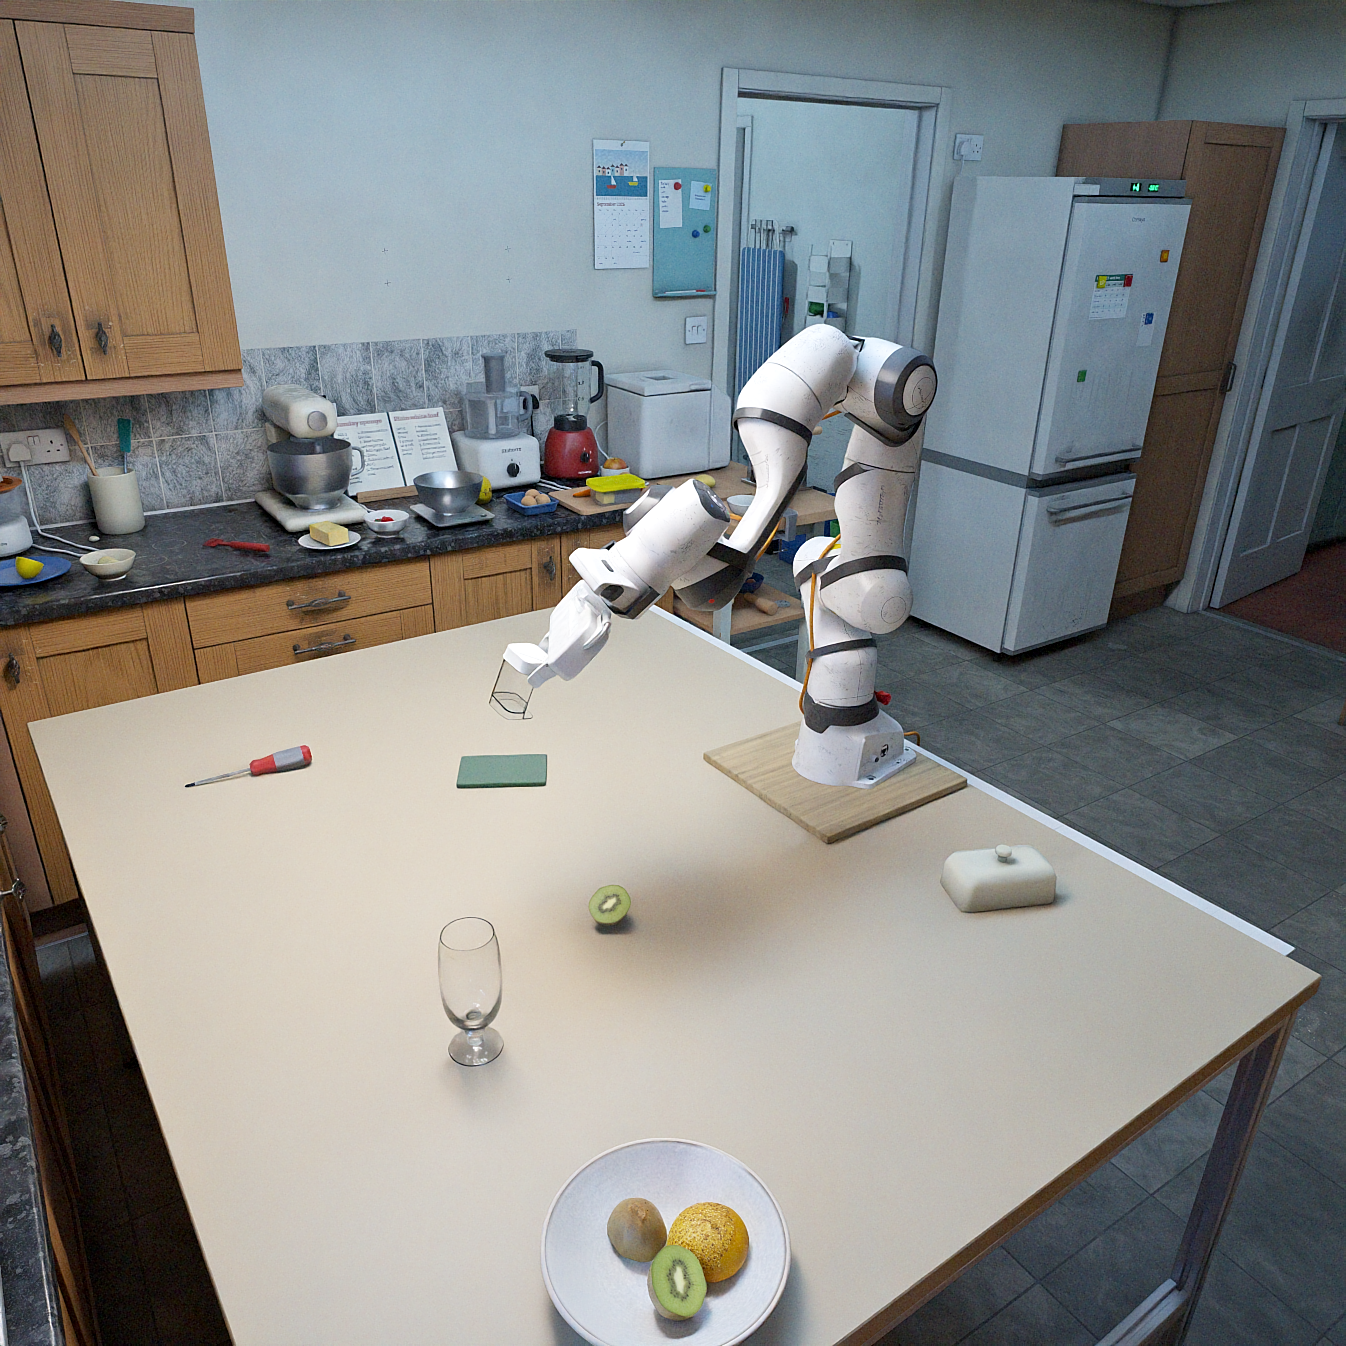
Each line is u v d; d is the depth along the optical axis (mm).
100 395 2496
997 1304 1843
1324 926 2818
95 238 2362
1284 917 2851
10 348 2349
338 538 2644
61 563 2487
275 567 2539
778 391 1405
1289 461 4929
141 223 2406
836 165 5124
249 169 2741
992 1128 1156
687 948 1421
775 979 1368
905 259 4147
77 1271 1570
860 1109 1177
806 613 1744
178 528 2793
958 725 3844
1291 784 3499
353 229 2931
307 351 2981
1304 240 4302
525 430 3436
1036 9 3964
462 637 2377
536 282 3277
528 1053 1244
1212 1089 2297
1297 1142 2171
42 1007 2128
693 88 3330
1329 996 2571
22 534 2564
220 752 1882
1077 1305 1844
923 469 4420
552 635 1357
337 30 2737
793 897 1527
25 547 2575
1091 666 4345
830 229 5251
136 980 1345
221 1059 1227
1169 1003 1340
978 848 1649
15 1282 884
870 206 5001
